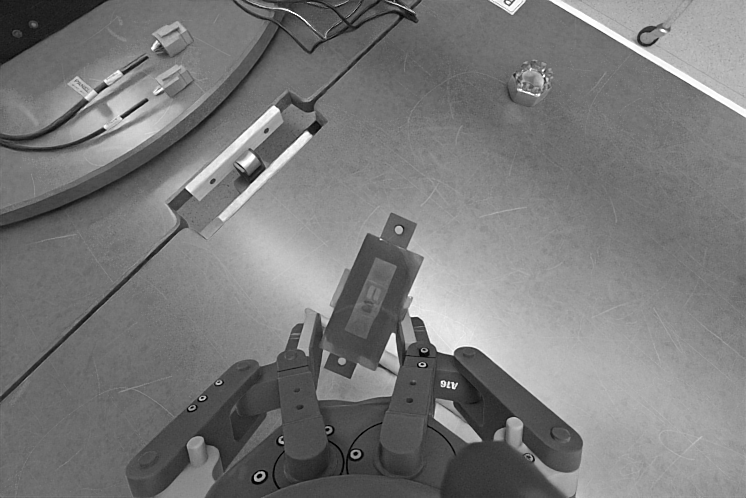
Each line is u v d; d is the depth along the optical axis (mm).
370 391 422
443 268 460
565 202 482
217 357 433
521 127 513
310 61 546
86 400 422
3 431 414
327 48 552
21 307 451
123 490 397
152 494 111
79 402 421
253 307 449
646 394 419
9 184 449
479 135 510
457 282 455
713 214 477
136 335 441
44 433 413
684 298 448
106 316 447
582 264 460
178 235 474
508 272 458
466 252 465
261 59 547
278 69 542
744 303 446
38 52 502
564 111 520
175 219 480
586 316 443
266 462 113
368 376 426
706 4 1589
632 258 462
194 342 438
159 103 478
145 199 488
